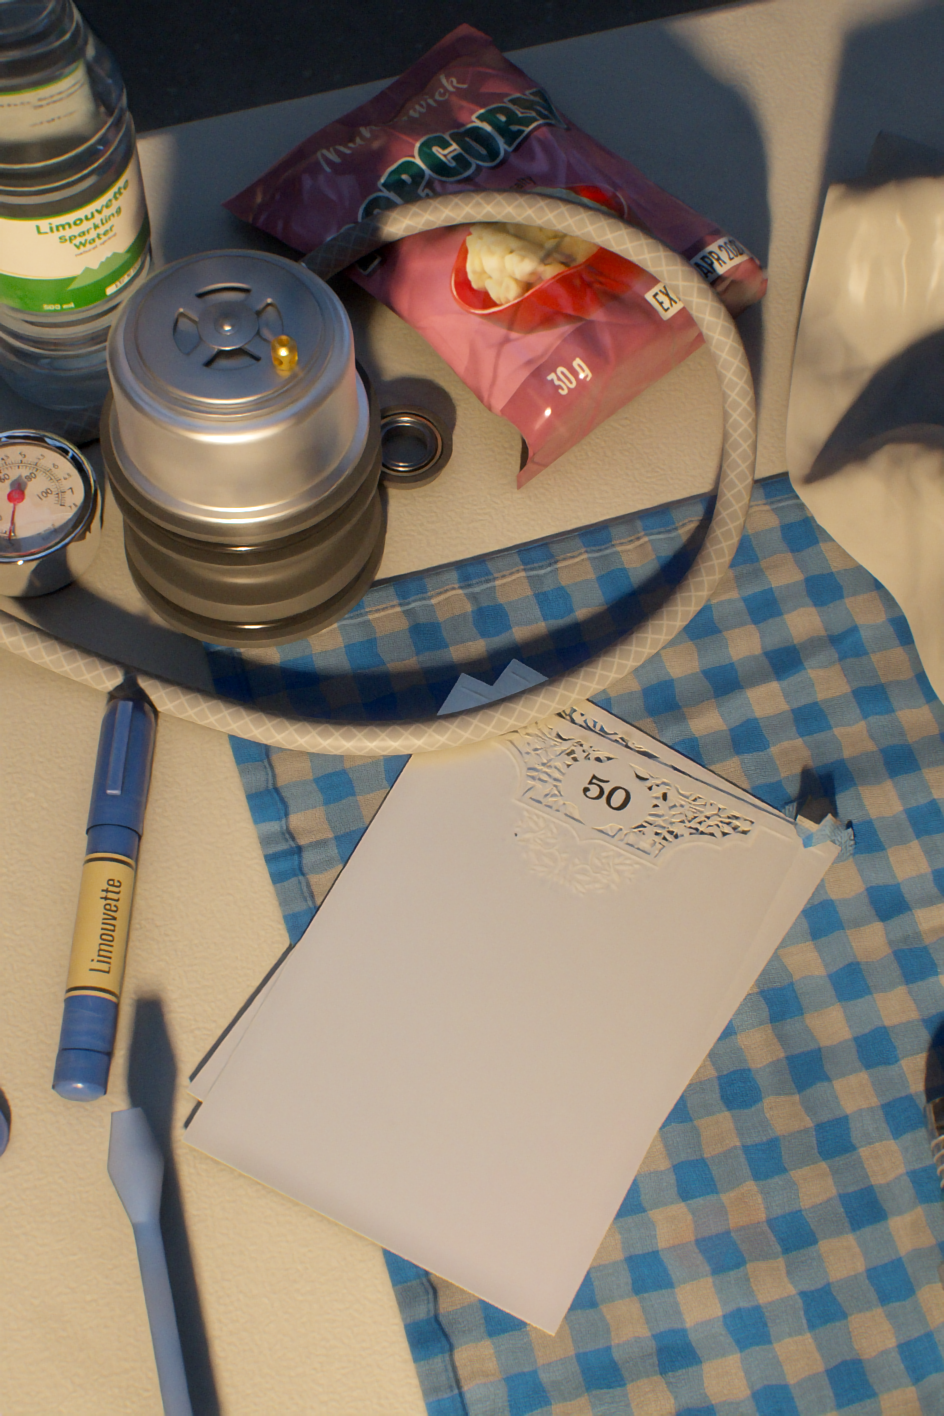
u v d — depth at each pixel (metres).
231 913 0.736
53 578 0.781
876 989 0.725
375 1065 0.710
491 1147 0.698
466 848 0.744
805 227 0.869
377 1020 0.717
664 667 0.778
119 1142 0.680
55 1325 0.675
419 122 0.841
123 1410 0.663
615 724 0.767
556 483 0.814
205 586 0.762
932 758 0.763
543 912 0.734
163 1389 0.651
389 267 0.822
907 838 0.749
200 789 0.756
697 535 0.803
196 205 0.871
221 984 0.725
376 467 0.751
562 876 0.740
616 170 0.837
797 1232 0.689
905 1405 0.665
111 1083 0.709
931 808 0.754
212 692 0.762
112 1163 0.678
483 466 0.817
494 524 0.806
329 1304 0.678
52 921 0.734
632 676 0.776
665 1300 0.679
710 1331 0.675
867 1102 0.708
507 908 0.735
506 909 0.734
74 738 0.765
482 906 0.735
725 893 0.738
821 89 0.901
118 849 0.728
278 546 0.731
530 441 0.797
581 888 0.738
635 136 0.889
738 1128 0.703
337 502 0.724
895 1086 0.710
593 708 0.769
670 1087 0.708
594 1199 0.691
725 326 0.791
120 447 0.728
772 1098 0.708
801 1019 0.720
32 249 0.739
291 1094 0.705
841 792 0.756
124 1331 0.674
